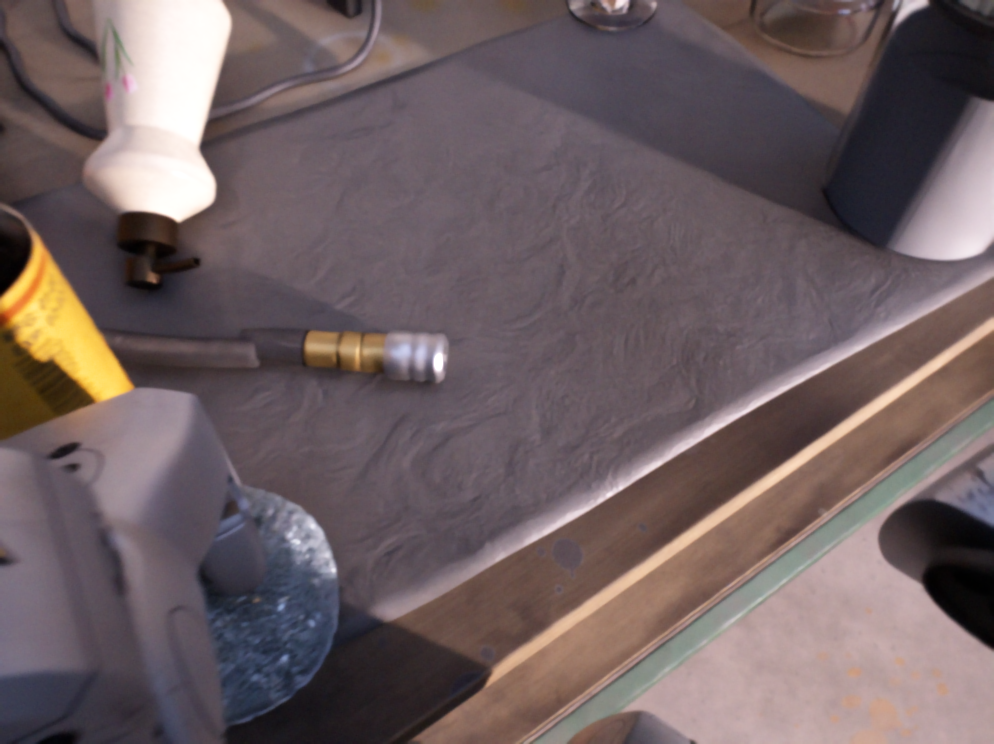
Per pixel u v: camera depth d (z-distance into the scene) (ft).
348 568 1.207
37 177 1.698
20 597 0.343
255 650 1.062
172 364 1.378
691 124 1.778
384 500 1.270
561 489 1.279
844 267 1.541
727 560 3.621
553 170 1.696
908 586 4.223
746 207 1.633
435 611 1.176
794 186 1.667
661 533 1.242
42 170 1.710
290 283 1.524
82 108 1.826
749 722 3.851
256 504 1.180
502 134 1.762
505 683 3.326
